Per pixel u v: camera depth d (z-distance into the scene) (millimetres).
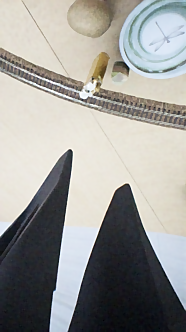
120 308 112
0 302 66
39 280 74
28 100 384
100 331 117
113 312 114
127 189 141
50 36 293
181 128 313
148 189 435
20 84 365
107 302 118
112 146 390
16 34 307
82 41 283
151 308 102
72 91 331
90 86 229
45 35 294
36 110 393
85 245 604
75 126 387
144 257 110
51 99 364
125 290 112
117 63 279
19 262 74
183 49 242
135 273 110
